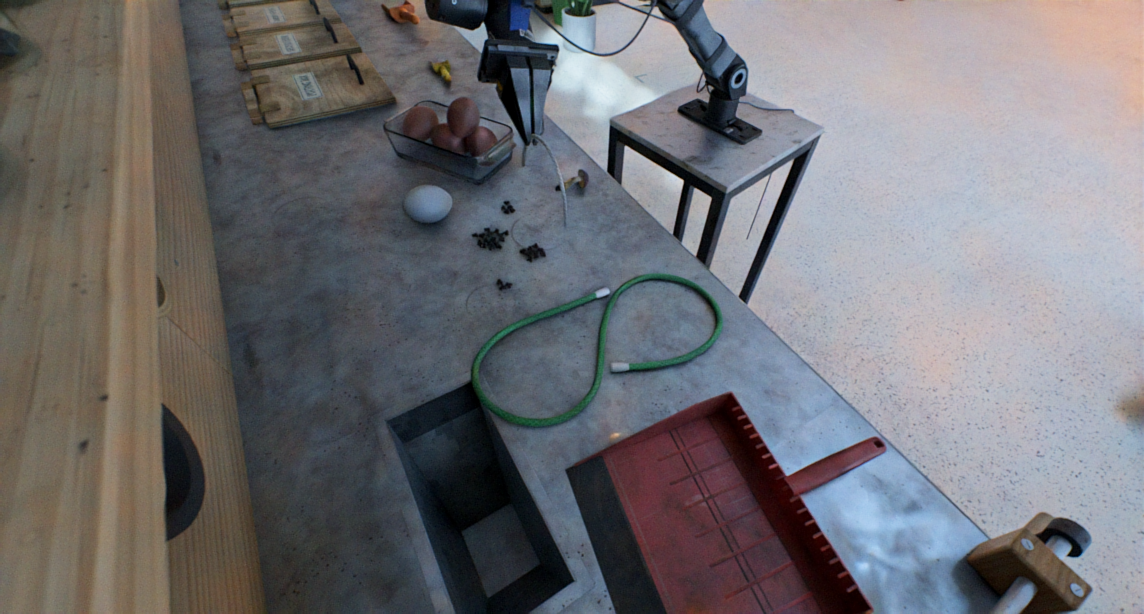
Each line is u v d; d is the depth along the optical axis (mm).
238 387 582
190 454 324
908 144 2859
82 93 238
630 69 3358
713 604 453
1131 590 1299
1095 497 1468
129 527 116
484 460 693
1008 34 4270
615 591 458
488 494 718
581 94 3067
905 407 1646
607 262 762
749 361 648
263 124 980
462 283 715
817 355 1774
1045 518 548
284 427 551
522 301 698
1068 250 2266
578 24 3337
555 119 2836
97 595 101
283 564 460
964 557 496
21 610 99
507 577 680
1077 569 1328
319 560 464
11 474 116
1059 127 3111
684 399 604
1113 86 3610
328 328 648
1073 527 464
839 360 1764
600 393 603
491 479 711
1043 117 3197
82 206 182
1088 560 1345
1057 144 2957
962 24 4386
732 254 2122
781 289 1993
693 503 514
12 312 148
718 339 670
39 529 109
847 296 1986
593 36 3456
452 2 572
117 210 182
